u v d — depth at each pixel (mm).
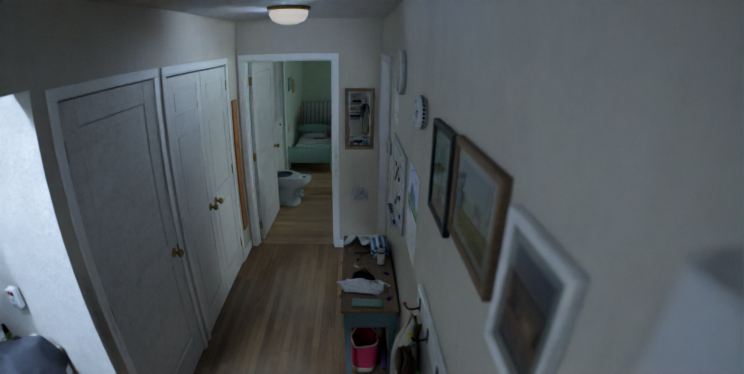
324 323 3050
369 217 4154
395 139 2382
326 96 8569
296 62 7386
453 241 943
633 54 312
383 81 3592
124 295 1662
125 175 1712
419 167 1570
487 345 721
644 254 304
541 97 518
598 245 381
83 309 1345
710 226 226
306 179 5098
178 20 2192
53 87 1142
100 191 1496
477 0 778
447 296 1069
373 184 4018
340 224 4169
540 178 528
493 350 635
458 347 930
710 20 210
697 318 141
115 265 1601
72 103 1269
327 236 4487
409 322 1451
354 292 2208
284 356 2669
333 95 3653
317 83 8452
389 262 2545
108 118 1548
